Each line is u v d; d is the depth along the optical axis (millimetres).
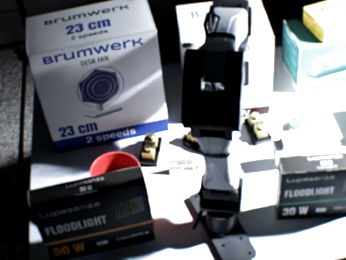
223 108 887
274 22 2982
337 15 1363
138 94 1330
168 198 1272
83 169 1363
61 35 1248
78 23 1274
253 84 1353
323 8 1390
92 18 1282
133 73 1288
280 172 1108
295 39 1389
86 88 1293
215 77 926
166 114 1387
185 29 1321
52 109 1317
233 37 944
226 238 1165
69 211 1082
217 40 934
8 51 3042
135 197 1093
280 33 2908
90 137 1394
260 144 1352
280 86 1494
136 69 1282
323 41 1360
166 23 3045
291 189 1125
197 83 892
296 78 1441
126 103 1342
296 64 1417
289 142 1240
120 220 1130
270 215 1205
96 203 1082
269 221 1195
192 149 1370
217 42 928
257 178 1283
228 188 1082
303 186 1118
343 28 1350
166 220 1229
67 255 1173
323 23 1345
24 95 2443
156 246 1184
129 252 1180
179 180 1306
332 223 1169
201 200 1136
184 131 1416
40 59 1222
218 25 984
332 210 1171
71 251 1167
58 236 1126
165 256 1163
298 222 1183
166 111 1381
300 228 1171
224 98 884
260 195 1248
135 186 1073
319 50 1376
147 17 1259
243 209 1226
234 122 886
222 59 906
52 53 1217
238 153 1344
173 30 3025
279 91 1481
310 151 1321
